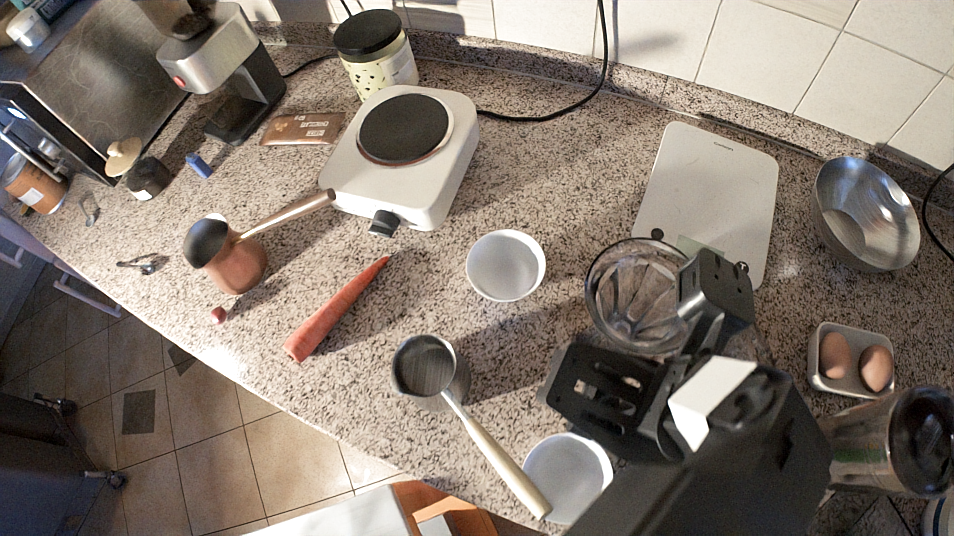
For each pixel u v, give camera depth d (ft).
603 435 0.809
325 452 4.320
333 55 2.411
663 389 0.780
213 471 4.357
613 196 1.757
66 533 3.679
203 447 4.493
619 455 0.802
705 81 1.727
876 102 1.329
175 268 1.941
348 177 1.751
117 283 1.970
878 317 1.351
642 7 1.555
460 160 1.758
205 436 4.548
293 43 2.560
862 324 1.355
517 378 1.507
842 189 1.525
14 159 2.128
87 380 5.099
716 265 0.834
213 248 1.815
